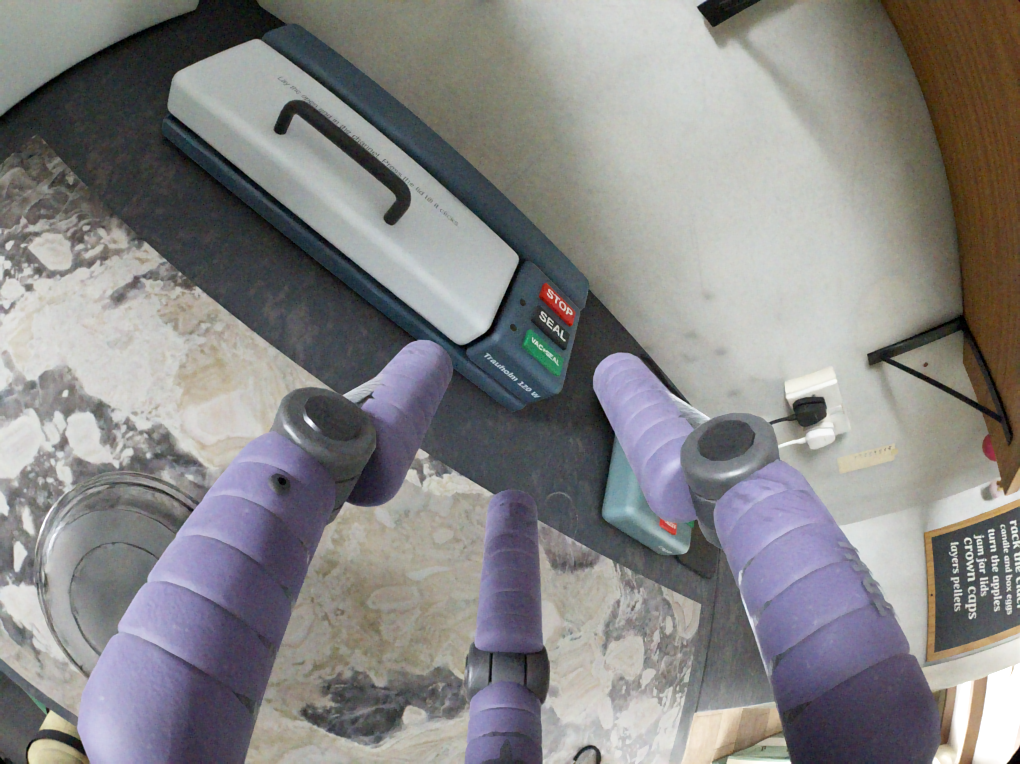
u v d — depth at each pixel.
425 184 0.287
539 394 0.326
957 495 0.585
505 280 0.313
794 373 0.527
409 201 0.238
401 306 0.294
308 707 0.176
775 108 0.283
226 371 0.216
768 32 0.229
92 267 0.163
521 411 0.376
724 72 0.277
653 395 0.072
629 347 0.551
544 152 0.403
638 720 0.347
